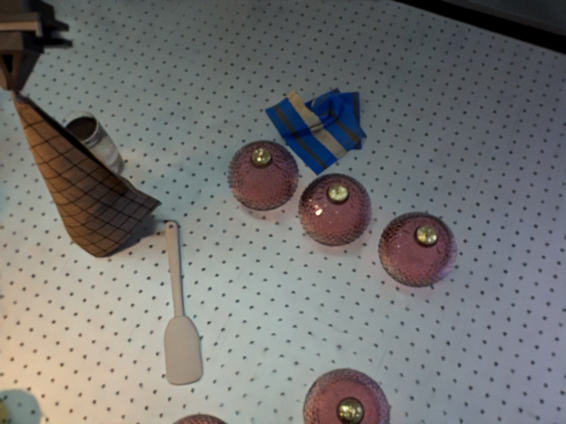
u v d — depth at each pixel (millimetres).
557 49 1994
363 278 825
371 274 827
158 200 814
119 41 1029
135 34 1036
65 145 606
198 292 819
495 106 954
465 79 980
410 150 919
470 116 946
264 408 748
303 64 1000
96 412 749
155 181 901
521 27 2040
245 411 747
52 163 627
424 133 933
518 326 791
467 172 900
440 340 784
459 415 741
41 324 802
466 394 752
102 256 846
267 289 820
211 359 777
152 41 1028
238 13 1059
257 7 1060
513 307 803
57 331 797
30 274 835
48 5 522
